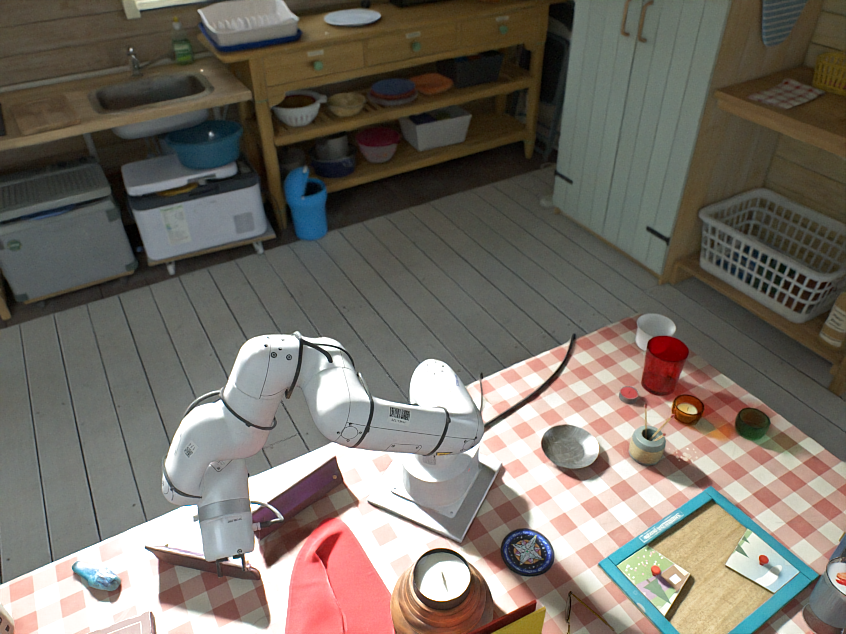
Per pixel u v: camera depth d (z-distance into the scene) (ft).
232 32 9.135
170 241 9.781
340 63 10.092
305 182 10.277
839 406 7.753
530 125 12.666
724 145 8.635
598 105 9.538
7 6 8.963
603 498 3.909
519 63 13.118
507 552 3.636
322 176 11.351
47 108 8.735
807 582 3.437
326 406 2.819
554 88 12.430
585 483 3.996
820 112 7.315
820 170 8.790
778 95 7.672
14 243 8.761
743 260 9.319
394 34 10.274
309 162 11.898
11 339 9.059
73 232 9.071
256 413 2.987
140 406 8.002
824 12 8.106
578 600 3.386
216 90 9.320
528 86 12.121
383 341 8.852
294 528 3.795
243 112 10.822
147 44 10.054
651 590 3.421
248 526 3.212
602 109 9.494
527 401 4.542
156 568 3.617
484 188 12.191
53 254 9.097
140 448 7.484
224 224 10.005
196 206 9.654
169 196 9.398
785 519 3.771
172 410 7.938
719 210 9.136
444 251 10.552
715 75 7.809
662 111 8.558
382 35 10.185
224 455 3.037
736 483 3.972
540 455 4.172
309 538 3.736
